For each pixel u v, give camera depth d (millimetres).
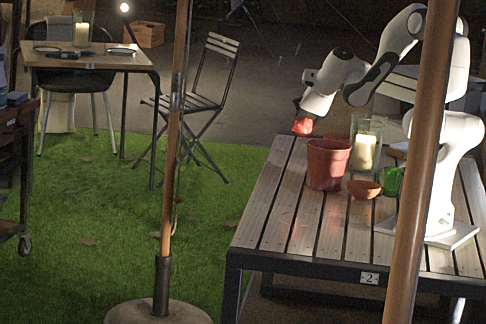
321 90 3795
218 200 6342
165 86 9257
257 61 10786
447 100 3397
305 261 3227
